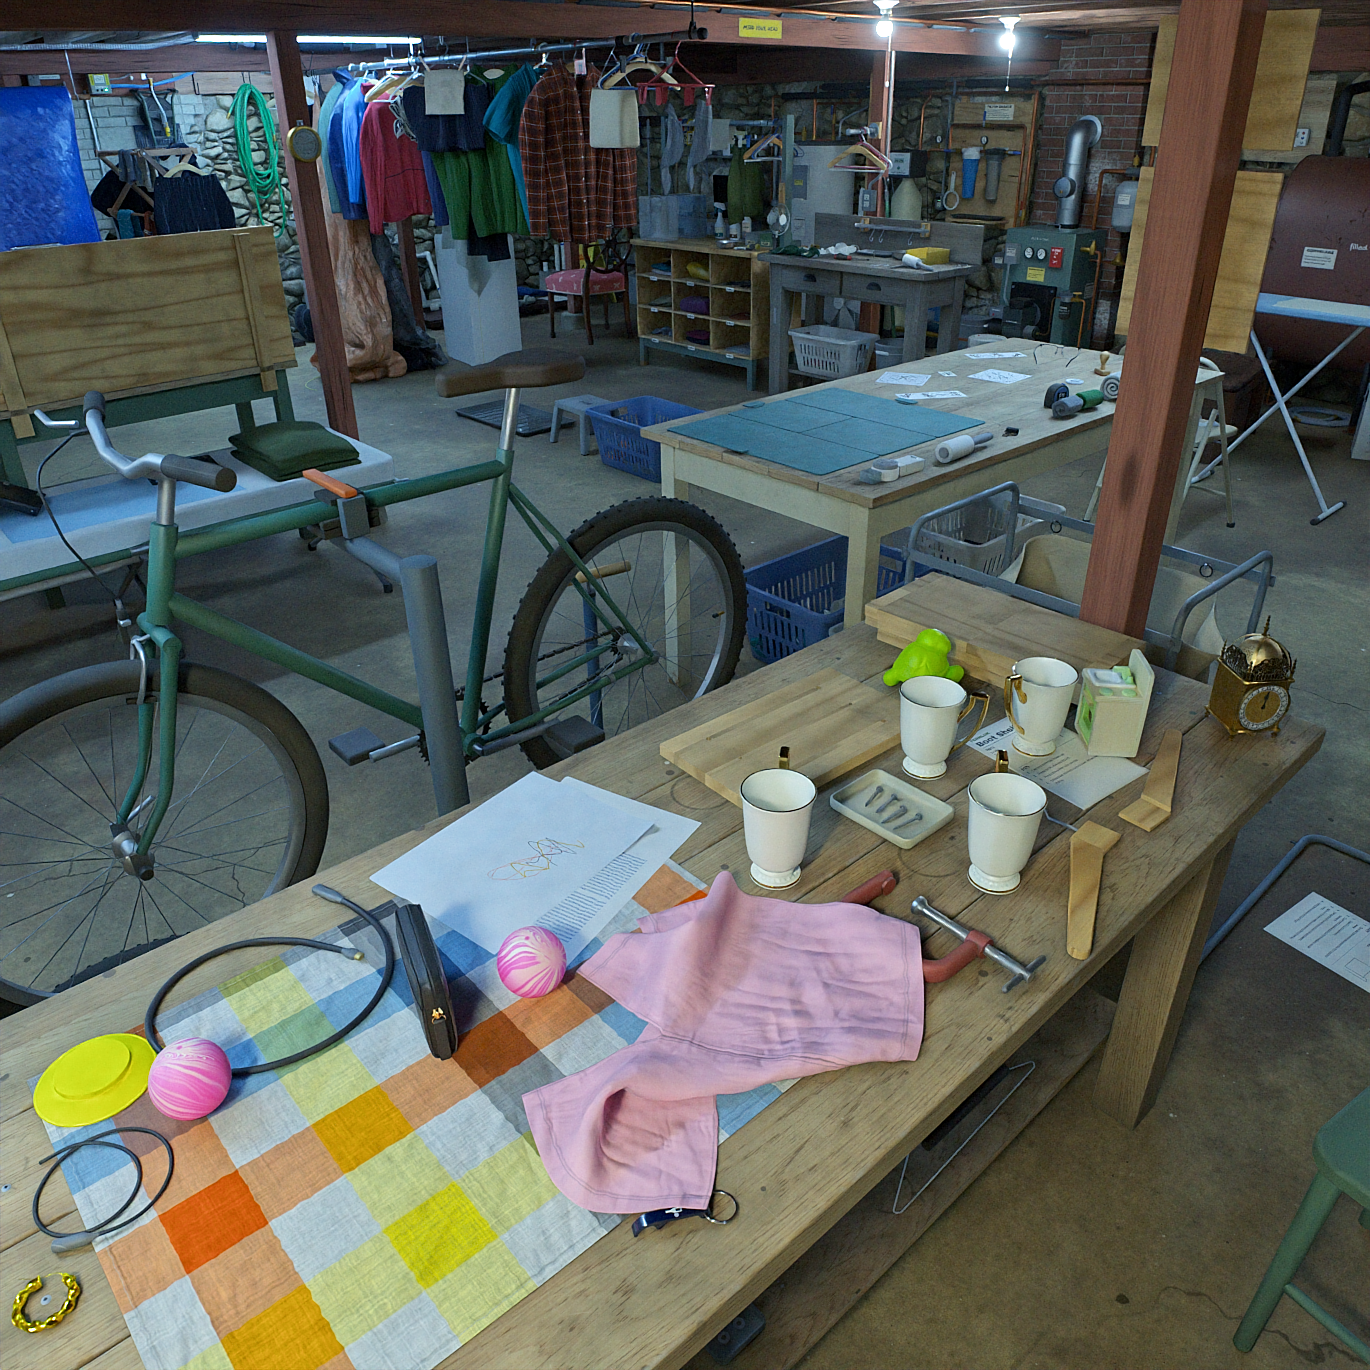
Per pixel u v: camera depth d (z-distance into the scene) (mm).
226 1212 848
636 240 6987
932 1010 1037
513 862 1249
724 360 6815
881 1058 972
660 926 1145
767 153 8992
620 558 4245
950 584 1826
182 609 1560
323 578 4108
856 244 6203
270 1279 797
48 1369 735
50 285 3497
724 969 1076
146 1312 773
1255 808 1361
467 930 1145
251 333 4005
